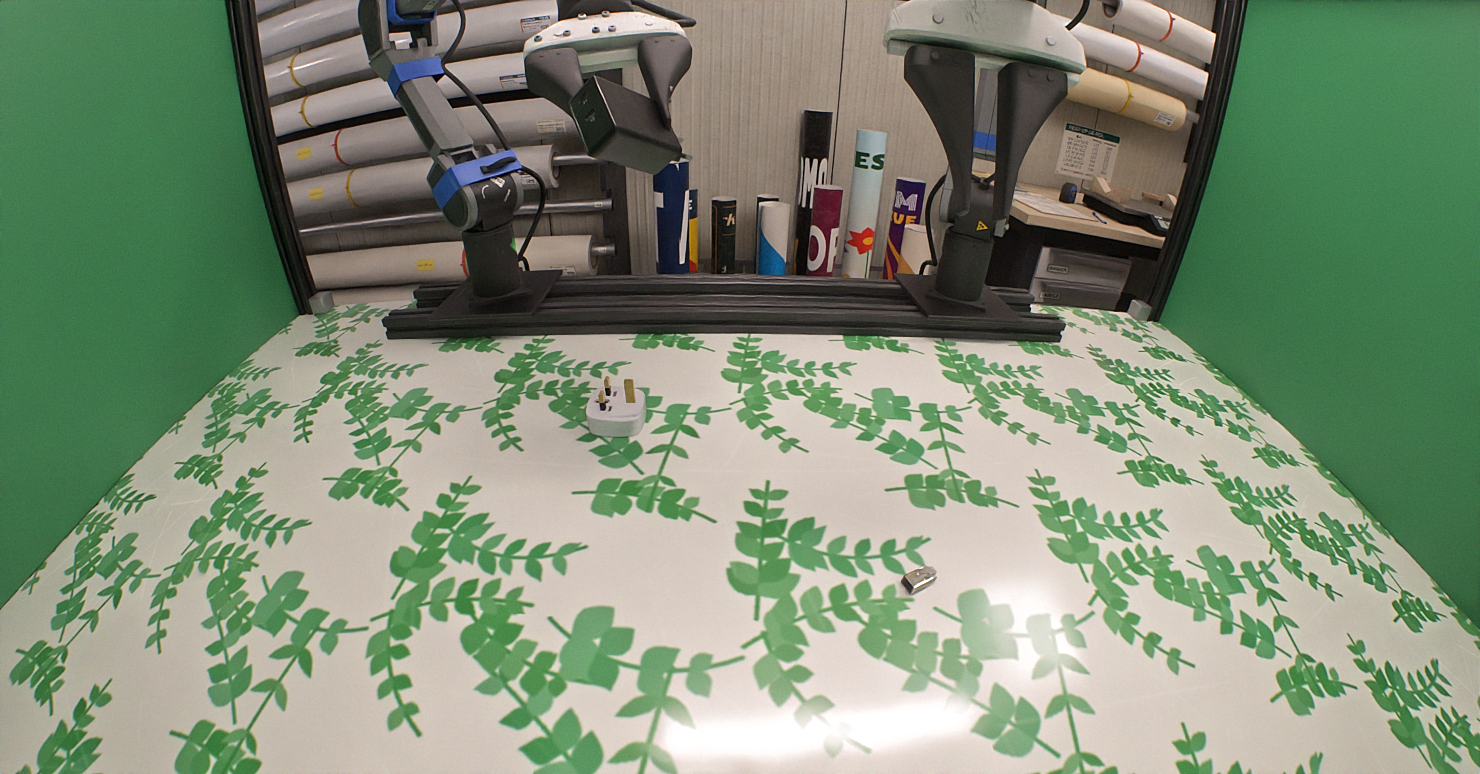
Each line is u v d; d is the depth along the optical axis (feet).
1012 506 1.205
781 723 0.767
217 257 1.462
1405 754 0.432
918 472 1.314
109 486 0.950
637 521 1.146
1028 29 0.704
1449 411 0.763
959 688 0.809
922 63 0.756
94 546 0.771
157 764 0.448
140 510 0.923
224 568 0.855
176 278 1.253
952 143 0.800
